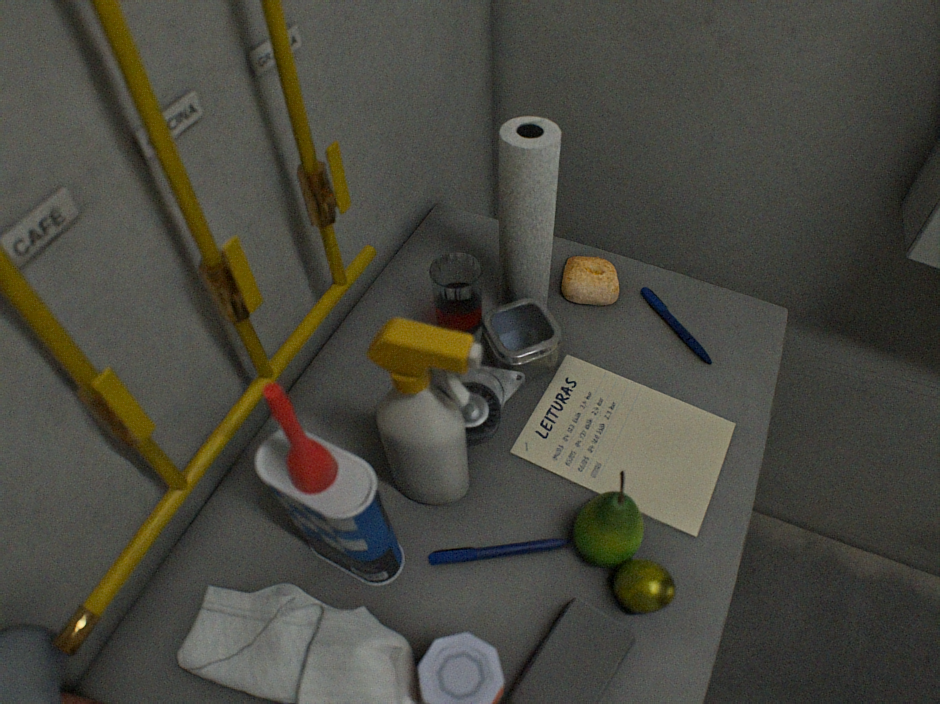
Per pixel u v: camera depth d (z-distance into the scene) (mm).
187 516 589
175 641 515
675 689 481
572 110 922
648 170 941
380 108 681
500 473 624
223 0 419
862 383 1041
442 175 898
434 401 488
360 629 484
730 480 606
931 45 618
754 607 1348
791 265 940
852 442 1161
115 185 394
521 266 683
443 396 501
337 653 470
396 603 541
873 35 640
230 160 494
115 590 429
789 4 661
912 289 857
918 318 887
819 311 977
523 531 583
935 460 1084
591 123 924
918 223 685
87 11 326
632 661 499
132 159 400
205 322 533
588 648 489
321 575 559
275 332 641
